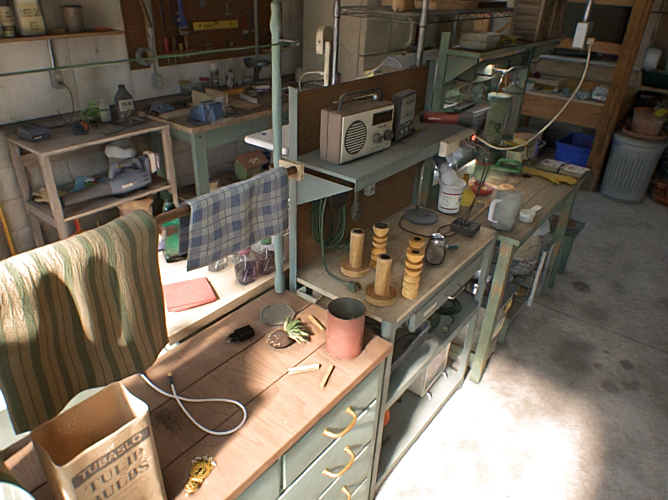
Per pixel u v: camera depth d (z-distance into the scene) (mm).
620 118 4992
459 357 2632
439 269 1758
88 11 3045
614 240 3974
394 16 4238
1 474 658
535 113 4979
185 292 1553
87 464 769
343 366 1334
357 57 4130
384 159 1516
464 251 1881
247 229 1278
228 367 1312
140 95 3511
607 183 4748
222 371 1298
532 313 3053
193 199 1127
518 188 2584
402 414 2199
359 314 1382
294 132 1433
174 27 3514
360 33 4037
